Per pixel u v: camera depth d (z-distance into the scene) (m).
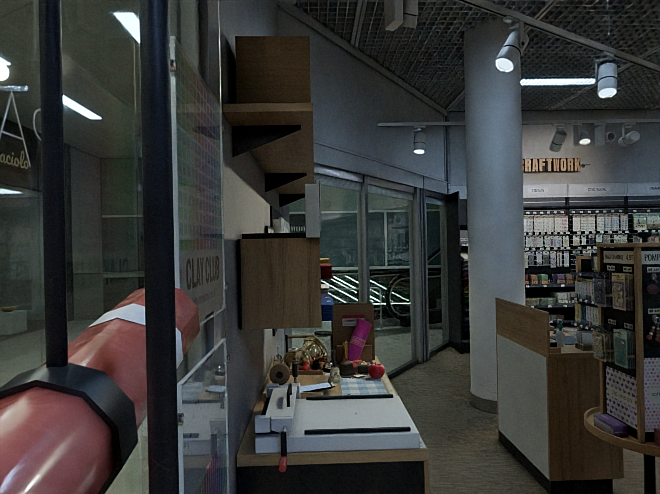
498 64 2.566
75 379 0.239
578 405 2.738
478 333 4.170
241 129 1.447
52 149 0.244
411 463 1.407
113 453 0.239
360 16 3.935
